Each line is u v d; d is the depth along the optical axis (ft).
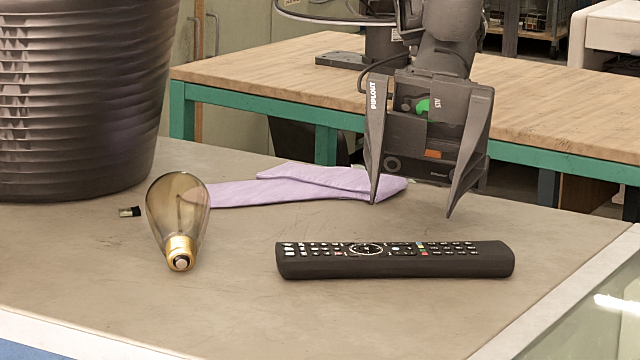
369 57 6.629
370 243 4.435
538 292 4.285
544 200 8.743
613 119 5.893
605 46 8.660
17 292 4.145
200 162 5.532
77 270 4.337
